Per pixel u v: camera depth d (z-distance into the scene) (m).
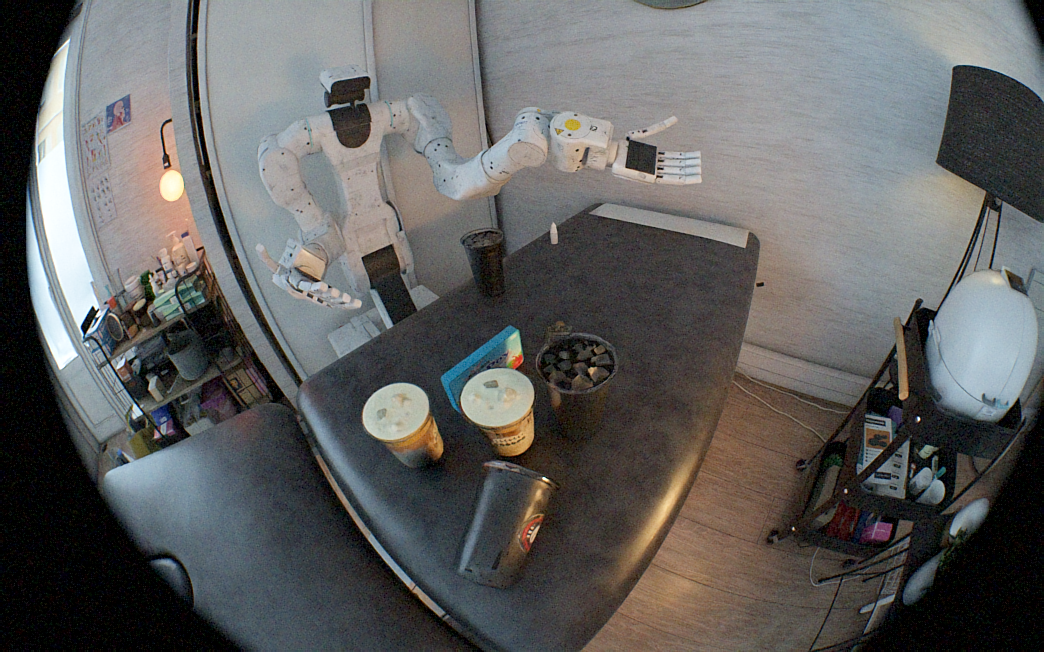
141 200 0.656
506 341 0.487
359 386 0.469
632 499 0.295
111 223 0.483
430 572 0.206
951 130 0.314
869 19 0.514
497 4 1.431
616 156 0.594
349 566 0.183
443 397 0.462
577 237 0.981
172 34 0.410
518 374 0.374
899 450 0.335
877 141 0.646
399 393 0.335
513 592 0.189
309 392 0.444
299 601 0.094
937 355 0.248
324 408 0.416
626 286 0.724
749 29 0.811
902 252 0.658
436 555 0.226
